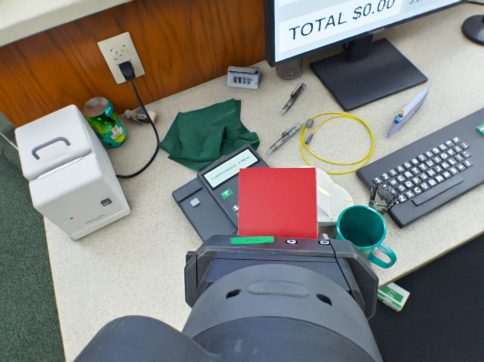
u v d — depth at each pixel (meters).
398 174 0.717
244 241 0.223
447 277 0.895
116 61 0.778
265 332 0.105
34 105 0.780
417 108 0.800
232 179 0.720
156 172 0.796
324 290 0.137
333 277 0.181
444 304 0.862
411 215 0.667
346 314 0.128
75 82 0.781
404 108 0.762
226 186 0.713
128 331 0.091
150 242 0.706
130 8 0.706
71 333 0.625
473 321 0.833
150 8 0.724
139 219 0.736
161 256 0.689
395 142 0.782
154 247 0.700
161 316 0.628
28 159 0.632
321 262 0.199
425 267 0.914
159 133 0.856
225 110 0.872
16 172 1.806
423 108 0.827
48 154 0.634
